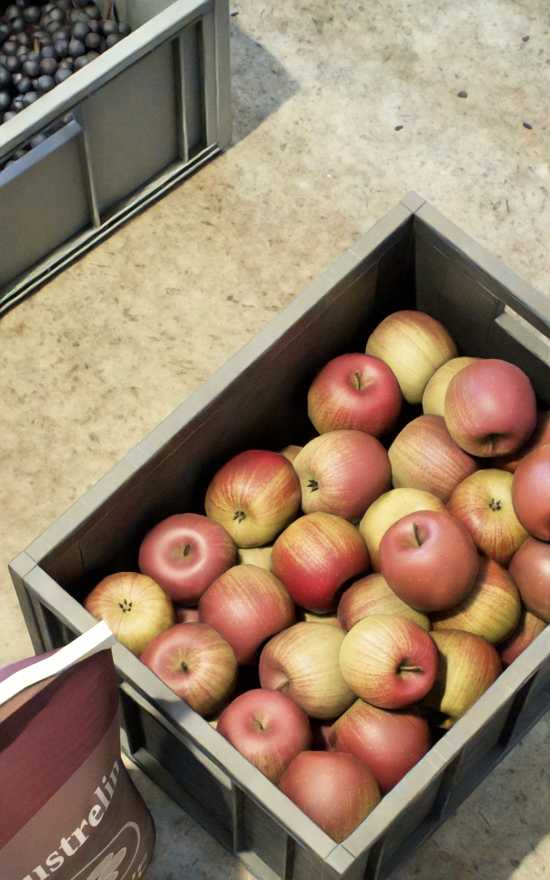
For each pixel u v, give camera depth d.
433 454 1.406
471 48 1.736
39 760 1.133
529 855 1.461
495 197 1.678
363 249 1.379
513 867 1.457
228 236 1.659
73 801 1.164
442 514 1.337
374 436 1.441
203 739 1.241
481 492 1.394
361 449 1.408
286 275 1.646
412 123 1.705
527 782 1.482
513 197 1.678
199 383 1.606
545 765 1.487
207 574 1.369
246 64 1.726
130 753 1.460
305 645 1.350
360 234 1.662
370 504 1.419
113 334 1.622
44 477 1.572
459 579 1.326
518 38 1.741
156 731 1.377
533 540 1.389
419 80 1.723
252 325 1.627
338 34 1.740
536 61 1.732
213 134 1.653
